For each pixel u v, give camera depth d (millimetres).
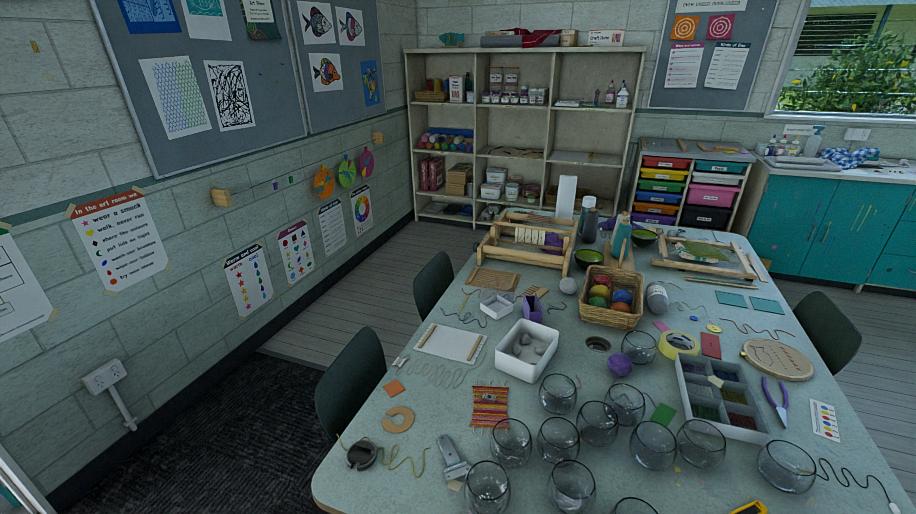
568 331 1316
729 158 2644
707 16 2747
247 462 1651
